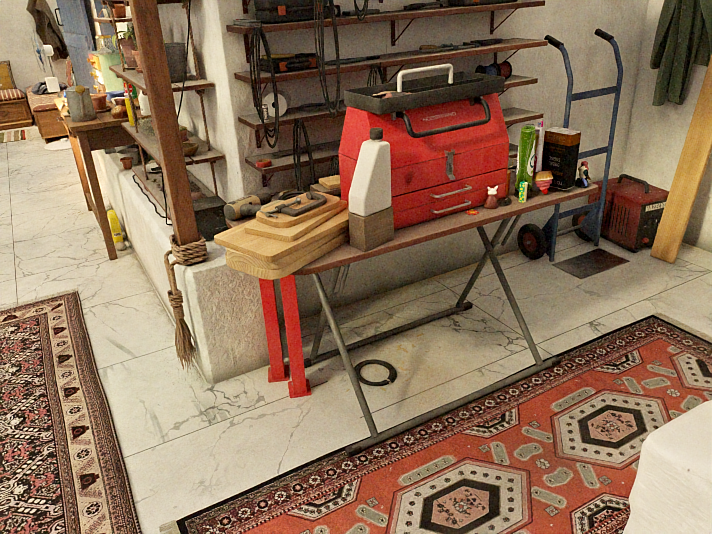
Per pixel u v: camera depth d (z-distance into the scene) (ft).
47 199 15.006
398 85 5.795
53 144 19.962
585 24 9.705
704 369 7.401
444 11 7.578
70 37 17.470
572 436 6.470
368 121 5.583
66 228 13.081
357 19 7.043
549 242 10.192
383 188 5.457
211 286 7.163
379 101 5.380
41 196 15.256
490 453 6.306
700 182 9.544
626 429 6.523
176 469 6.369
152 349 8.512
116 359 8.329
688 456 3.582
